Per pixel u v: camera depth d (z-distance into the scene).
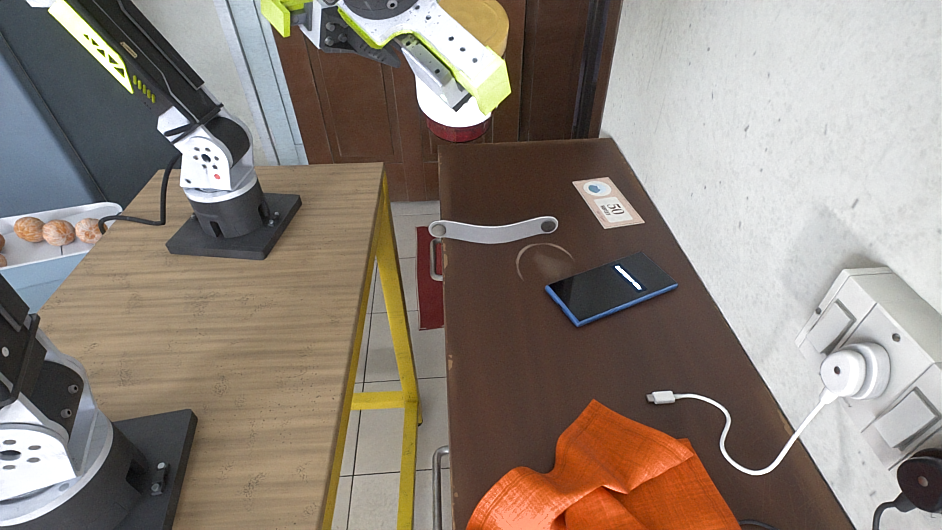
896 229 0.355
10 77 1.327
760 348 0.521
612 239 0.699
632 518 0.404
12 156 1.479
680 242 0.688
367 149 2.053
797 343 0.414
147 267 0.651
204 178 0.622
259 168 0.844
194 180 0.626
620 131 0.895
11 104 1.375
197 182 0.628
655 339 0.560
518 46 1.791
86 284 0.628
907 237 0.347
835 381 0.345
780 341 0.489
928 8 0.323
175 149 2.102
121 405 0.492
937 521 0.300
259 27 1.918
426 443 1.363
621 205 0.761
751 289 0.531
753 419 0.482
